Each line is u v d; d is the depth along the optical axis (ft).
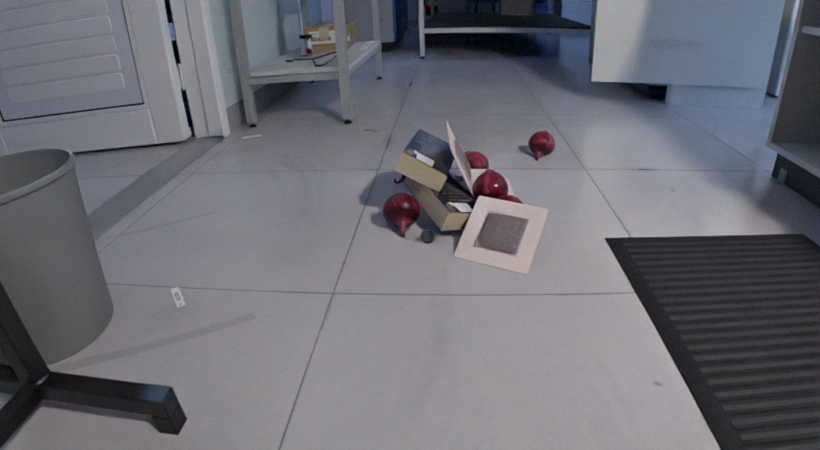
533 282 2.763
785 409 1.742
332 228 3.461
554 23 11.009
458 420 1.895
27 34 4.780
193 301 2.685
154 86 5.189
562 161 4.527
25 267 1.924
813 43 3.481
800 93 3.690
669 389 1.950
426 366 2.191
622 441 1.734
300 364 2.218
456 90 7.509
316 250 3.186
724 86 6.326
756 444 1.611
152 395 1.753
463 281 2.806
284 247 3.234
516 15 13.842
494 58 10.572
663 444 1.698
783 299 2.396
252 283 2.849
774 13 5.770
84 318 2.261
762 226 3.222
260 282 2.857
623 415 1.850
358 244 3.241
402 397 2.022
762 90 6.378
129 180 4.563
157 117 5.363
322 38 7.023
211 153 5.188
